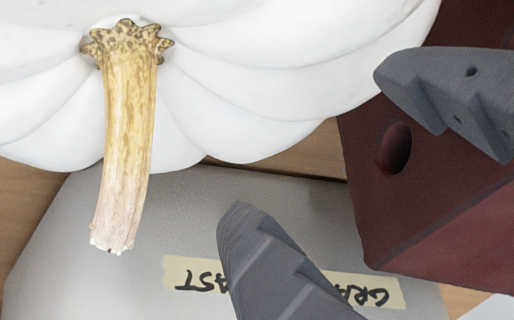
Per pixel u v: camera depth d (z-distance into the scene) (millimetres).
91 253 301
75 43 182
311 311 135
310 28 171
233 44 175
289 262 141
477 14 272
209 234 314
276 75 185
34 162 204
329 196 341
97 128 196
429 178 274
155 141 202
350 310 133
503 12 265
